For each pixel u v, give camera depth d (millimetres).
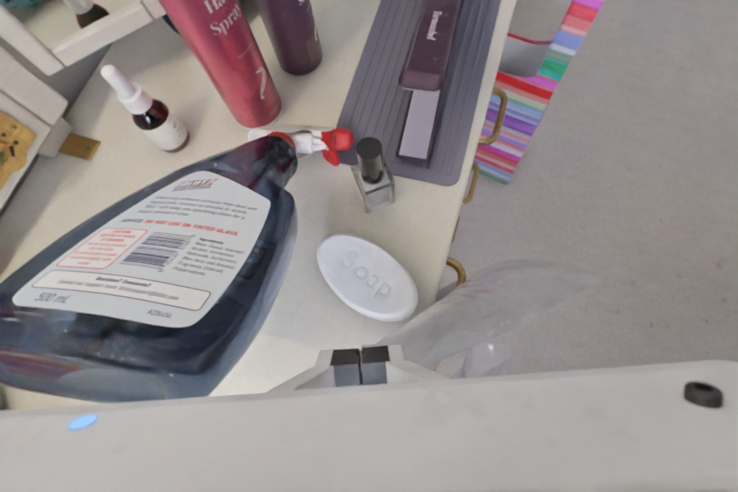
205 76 420
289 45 372
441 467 64
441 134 375
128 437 79
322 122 391
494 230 1136
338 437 74
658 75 1268
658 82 1260
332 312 329
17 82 327
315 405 86
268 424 80
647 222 1114
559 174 1180
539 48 872
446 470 63
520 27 1369
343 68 411
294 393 93
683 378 85
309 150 351
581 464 62
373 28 423
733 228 1092
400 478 62
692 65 1272
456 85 392
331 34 427
